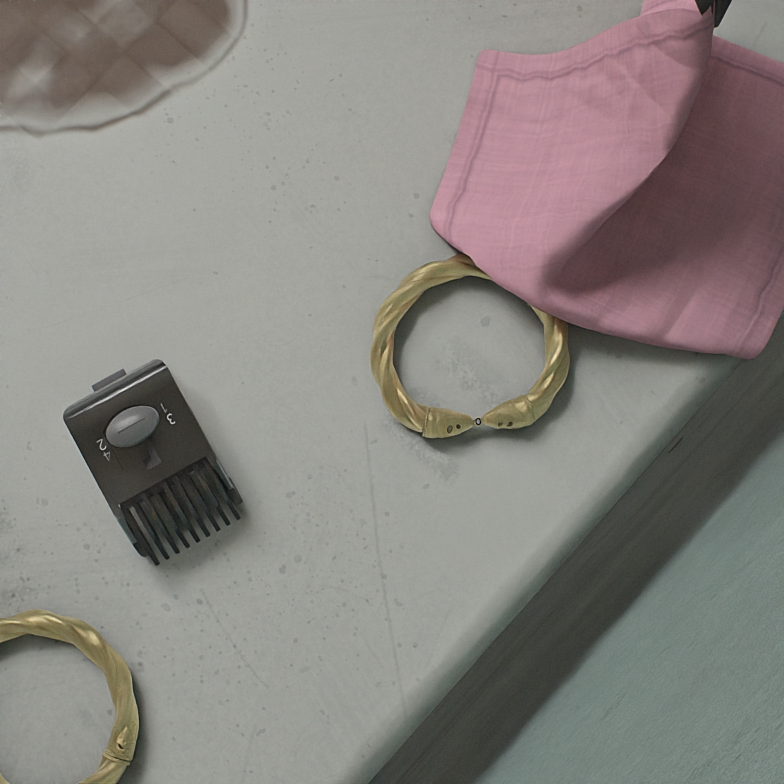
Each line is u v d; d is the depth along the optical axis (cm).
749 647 35.9
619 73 52.6
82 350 56.2
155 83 57.8
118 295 56.5
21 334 56.3
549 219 53.3
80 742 54.0
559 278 54.4
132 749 53.2
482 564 55.1
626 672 48.2
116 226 56.9
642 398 56.1
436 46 58.2
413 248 56.9
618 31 52.5
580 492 55.5
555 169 54.7
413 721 54.7
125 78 57.8
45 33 58.1
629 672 47.7
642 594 58.9
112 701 53.6
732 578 44.9
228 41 58.1
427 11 58.4
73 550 55.0
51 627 53.6
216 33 58.1
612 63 53.0
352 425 55.8
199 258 56.8
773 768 26.9
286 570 55.0
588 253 55.6
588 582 80.5
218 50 58.1
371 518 55.3
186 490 55.4
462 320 56.5
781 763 26.8
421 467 55.6
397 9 58.4
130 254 56.8
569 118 55.2
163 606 54.7
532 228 53.8
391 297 55.6
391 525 55.3
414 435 55.8
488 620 54.9
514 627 99.4
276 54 58.1
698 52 49.0
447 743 78.9
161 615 54.7
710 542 54.2
